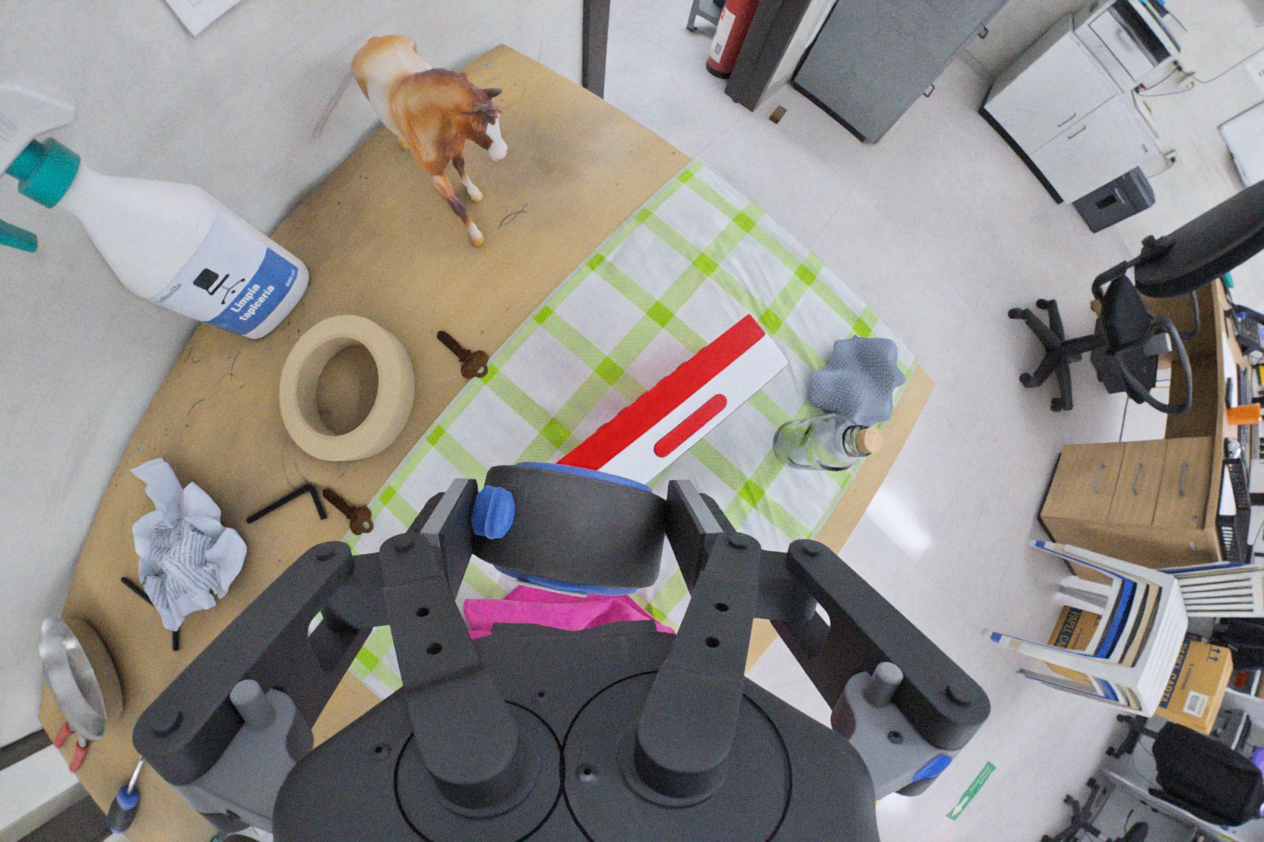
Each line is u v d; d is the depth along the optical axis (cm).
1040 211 148.7
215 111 17.3
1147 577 67.7
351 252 28.6
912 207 133.1
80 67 7.4
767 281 31.9
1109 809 104.6
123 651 20.4
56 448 16.9
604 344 29.8
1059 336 121.8
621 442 20.5
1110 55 77.6
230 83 16.9
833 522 30.1
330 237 28.6
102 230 10.8
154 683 20.7
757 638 28.2
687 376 21.3
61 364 15.4
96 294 16.3
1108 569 82.6
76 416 18.2
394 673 24.8
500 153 19.4
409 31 25.8
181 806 18.3
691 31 133.7
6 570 12.8
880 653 5.7
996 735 109.2
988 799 104.7
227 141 19.8
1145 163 113.1
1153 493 75.5
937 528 116.5
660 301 30.7
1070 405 121.0
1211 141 71.6
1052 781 108.9
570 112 32.4
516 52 32.9
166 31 10.6
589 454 20.2
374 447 25.4
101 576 21.2
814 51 113.6
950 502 118.3
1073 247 150.0
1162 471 75.3
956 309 129.0
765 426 30.3
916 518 116.0
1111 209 135.8
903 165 136.1
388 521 26.4
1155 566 75.8
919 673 5.0
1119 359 83.2
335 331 25.4
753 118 129.3
